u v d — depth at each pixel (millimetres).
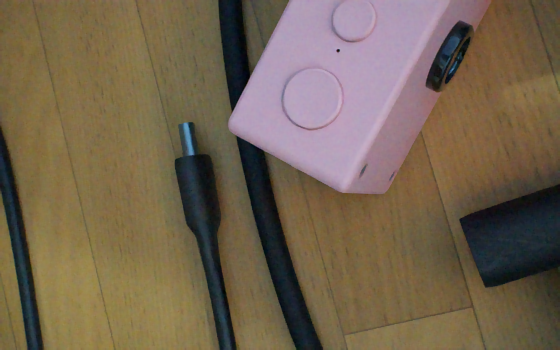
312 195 232
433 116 220
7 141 271
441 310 217
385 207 224
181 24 249
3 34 273
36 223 266
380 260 224
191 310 245
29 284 262
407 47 164
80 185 260
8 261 270
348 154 168
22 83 270
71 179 262
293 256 233
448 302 217
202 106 245
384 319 223
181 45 248
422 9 163
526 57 211
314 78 170
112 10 258
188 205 229
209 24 245
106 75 258
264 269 236
